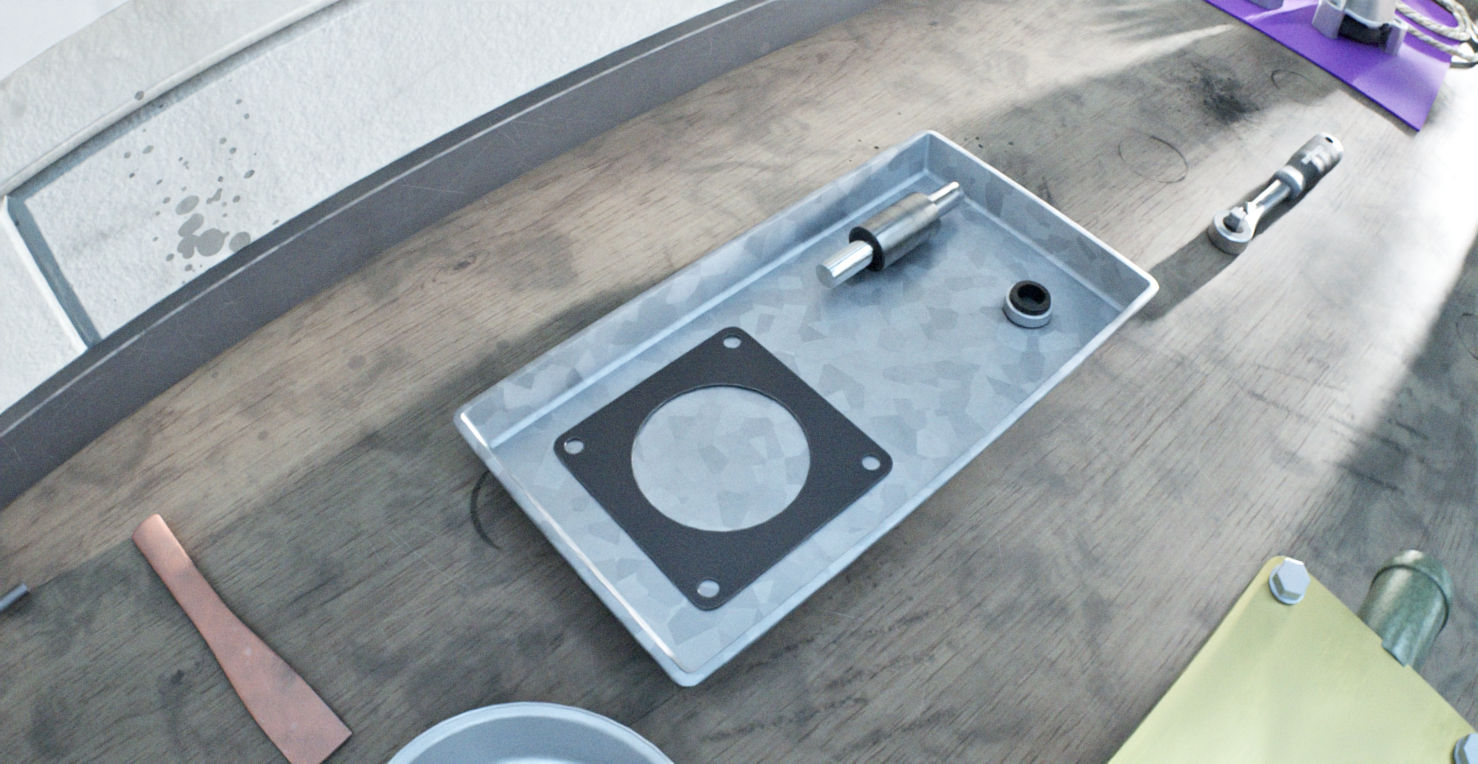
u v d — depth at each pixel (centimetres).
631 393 52.3
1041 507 48.2
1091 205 62.4
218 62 45.8
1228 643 28.9
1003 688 42.3
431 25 54.0
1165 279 58.2
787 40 73.5
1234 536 46.6
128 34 40.3
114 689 41.4
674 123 67.7
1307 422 51.1
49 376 48.1
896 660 43.4
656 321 54.4
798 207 57.6
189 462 50.2
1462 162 69.0
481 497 49.0
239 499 48.8
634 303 52.9
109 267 47.6
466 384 53.5
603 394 52.6
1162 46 76.3
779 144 66.1
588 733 38.0
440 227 61.5
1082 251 56.8
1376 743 26.0
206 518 48.0
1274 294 57.6
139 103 43.5
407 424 51.8
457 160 59.6
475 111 60.6
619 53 64.9
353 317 56.8
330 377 53.9
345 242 57.3
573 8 60.5
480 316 56.6
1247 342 54.9
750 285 57.4
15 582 44.8
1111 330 51.5
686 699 42.4
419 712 41.8
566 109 63.2
